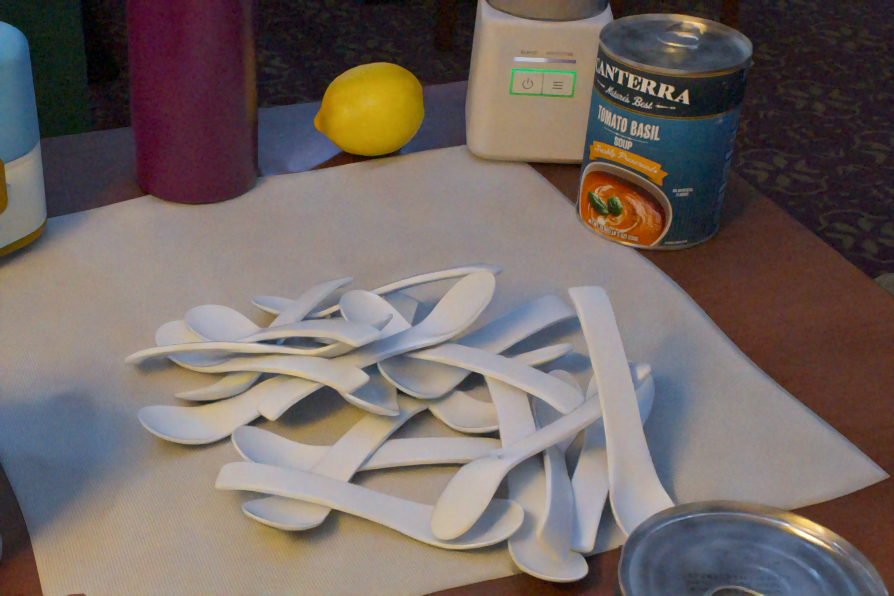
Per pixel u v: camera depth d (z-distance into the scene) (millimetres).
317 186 995
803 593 516
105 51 3045
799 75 3030
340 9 3314
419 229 949
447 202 978
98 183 1000
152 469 751
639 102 883
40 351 836
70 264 913
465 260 918
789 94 2956
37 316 866
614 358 737
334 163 1024
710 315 869
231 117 946
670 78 868
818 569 525
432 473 749
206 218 960
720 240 940
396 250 928
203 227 951
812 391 808
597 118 915
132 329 855
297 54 3112
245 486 711
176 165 956
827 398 803
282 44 3155
